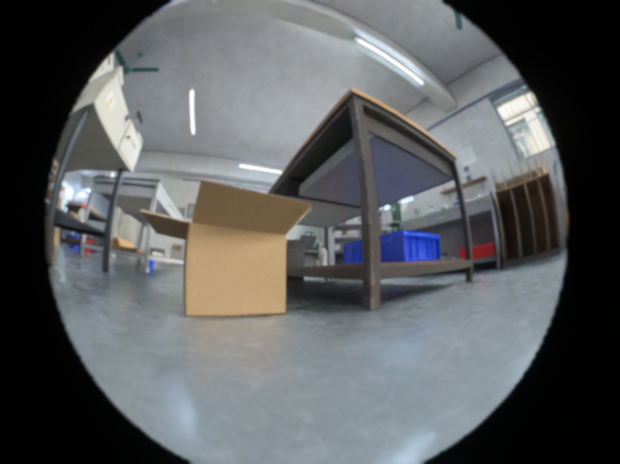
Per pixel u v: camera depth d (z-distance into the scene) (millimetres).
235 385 143
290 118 3869
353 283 1730
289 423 95
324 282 1976
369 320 417
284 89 3048
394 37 1731
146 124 3253
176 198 4809
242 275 461
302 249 2502
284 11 1186
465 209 961
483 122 1854
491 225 1891
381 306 575
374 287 544
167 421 57
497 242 1412
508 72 895
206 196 363
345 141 1044
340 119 815
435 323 313
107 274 659
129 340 160
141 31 801
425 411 83
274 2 1037
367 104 717
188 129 3844
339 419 99
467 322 264
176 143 4289
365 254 580
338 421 96
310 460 52
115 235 3779
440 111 2613
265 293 487
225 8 986
